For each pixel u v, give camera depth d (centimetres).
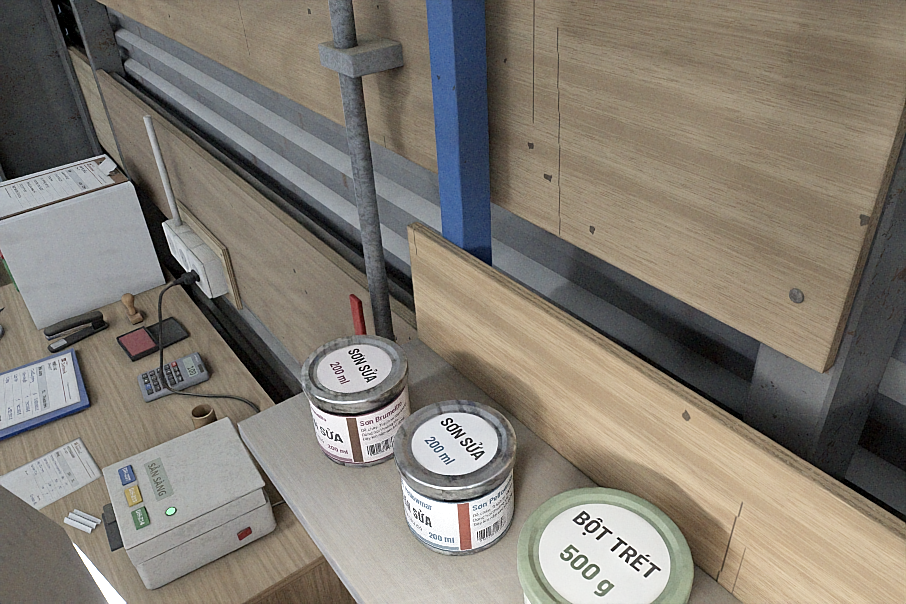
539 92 48.4
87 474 136.6
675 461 42.7
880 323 39.7
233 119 142.4
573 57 44.6
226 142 144.6
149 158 175.4
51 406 152.0
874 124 31.2
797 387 41.6
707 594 42.9
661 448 43.4
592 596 35.9
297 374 168.9
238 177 123.9
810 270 36.6
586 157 47.1
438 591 44.2
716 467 40.0
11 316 186.2
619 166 44.9
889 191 33.0
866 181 32.5
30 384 158.9
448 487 42.2
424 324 64.5
